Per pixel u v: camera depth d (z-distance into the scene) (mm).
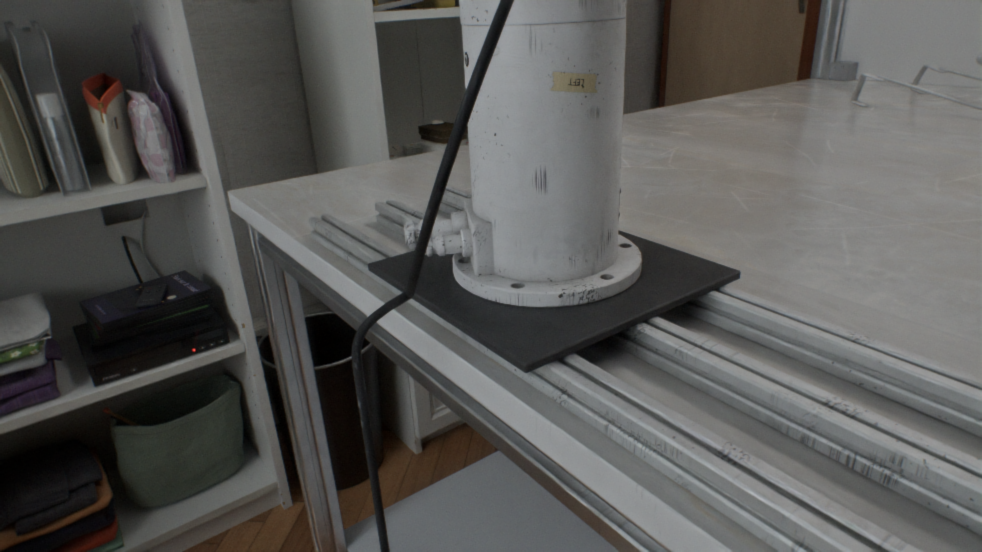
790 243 529
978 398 293
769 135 904
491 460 1132
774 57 1773
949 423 306
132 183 1056
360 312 553
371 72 1166
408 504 1042
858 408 289
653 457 285
